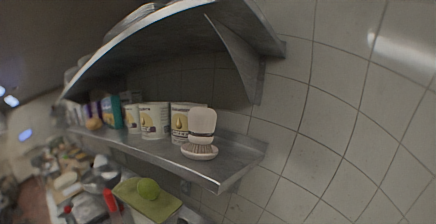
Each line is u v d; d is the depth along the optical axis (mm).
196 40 184
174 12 67
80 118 896
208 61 303
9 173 2631
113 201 898
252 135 391
